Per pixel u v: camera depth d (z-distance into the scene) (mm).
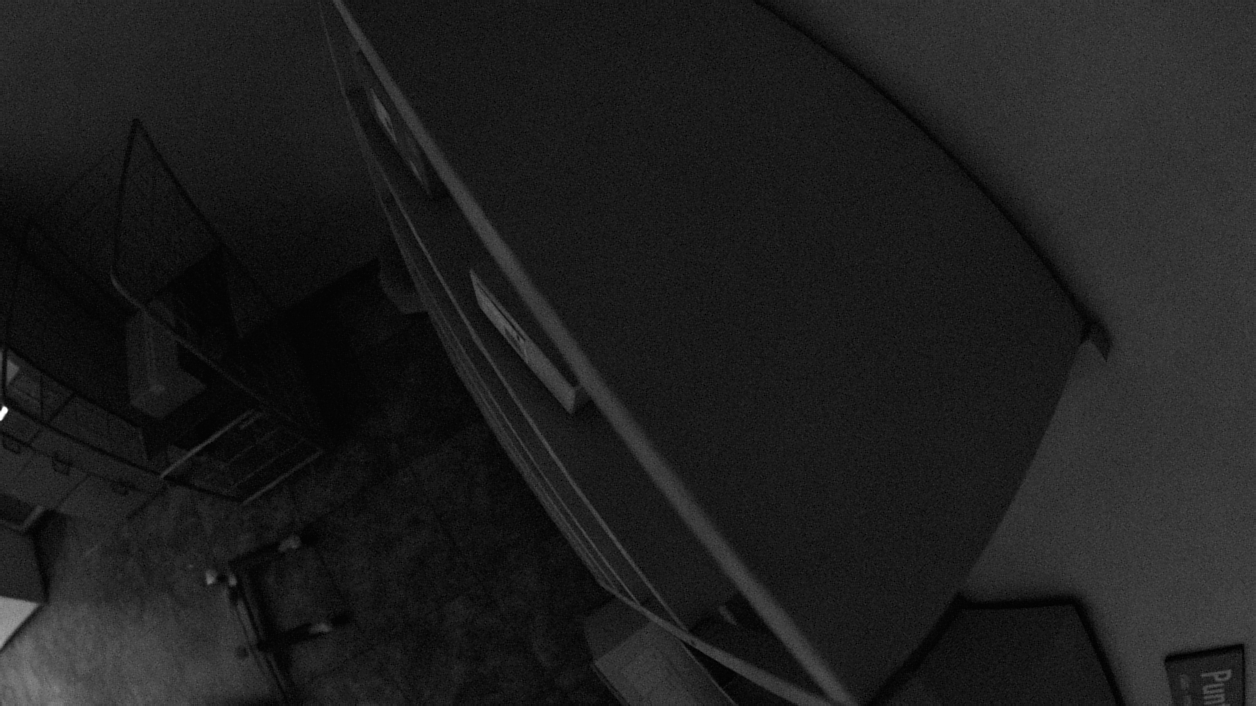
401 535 1838
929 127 414
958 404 264
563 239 263
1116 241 291
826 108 375
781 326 263
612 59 351
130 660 1087
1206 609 236
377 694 1499
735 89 360
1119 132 241
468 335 980
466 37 341
